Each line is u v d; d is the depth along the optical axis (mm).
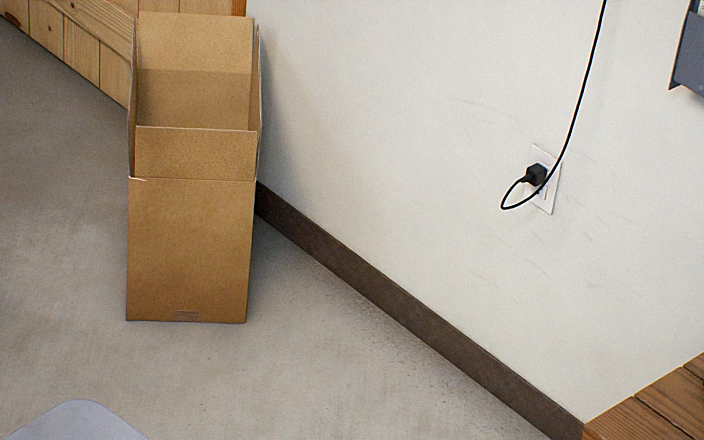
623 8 2964
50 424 2720
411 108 3450
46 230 3845
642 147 3039
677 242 3055
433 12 3310
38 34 4398
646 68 2972
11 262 3748
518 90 3214
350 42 3519
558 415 3431
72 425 2723
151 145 3386
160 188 3451
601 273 3219
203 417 3431
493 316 3483
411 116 3459
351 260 3752
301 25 3615
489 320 3497
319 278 3801
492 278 3446
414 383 3565
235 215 3499
